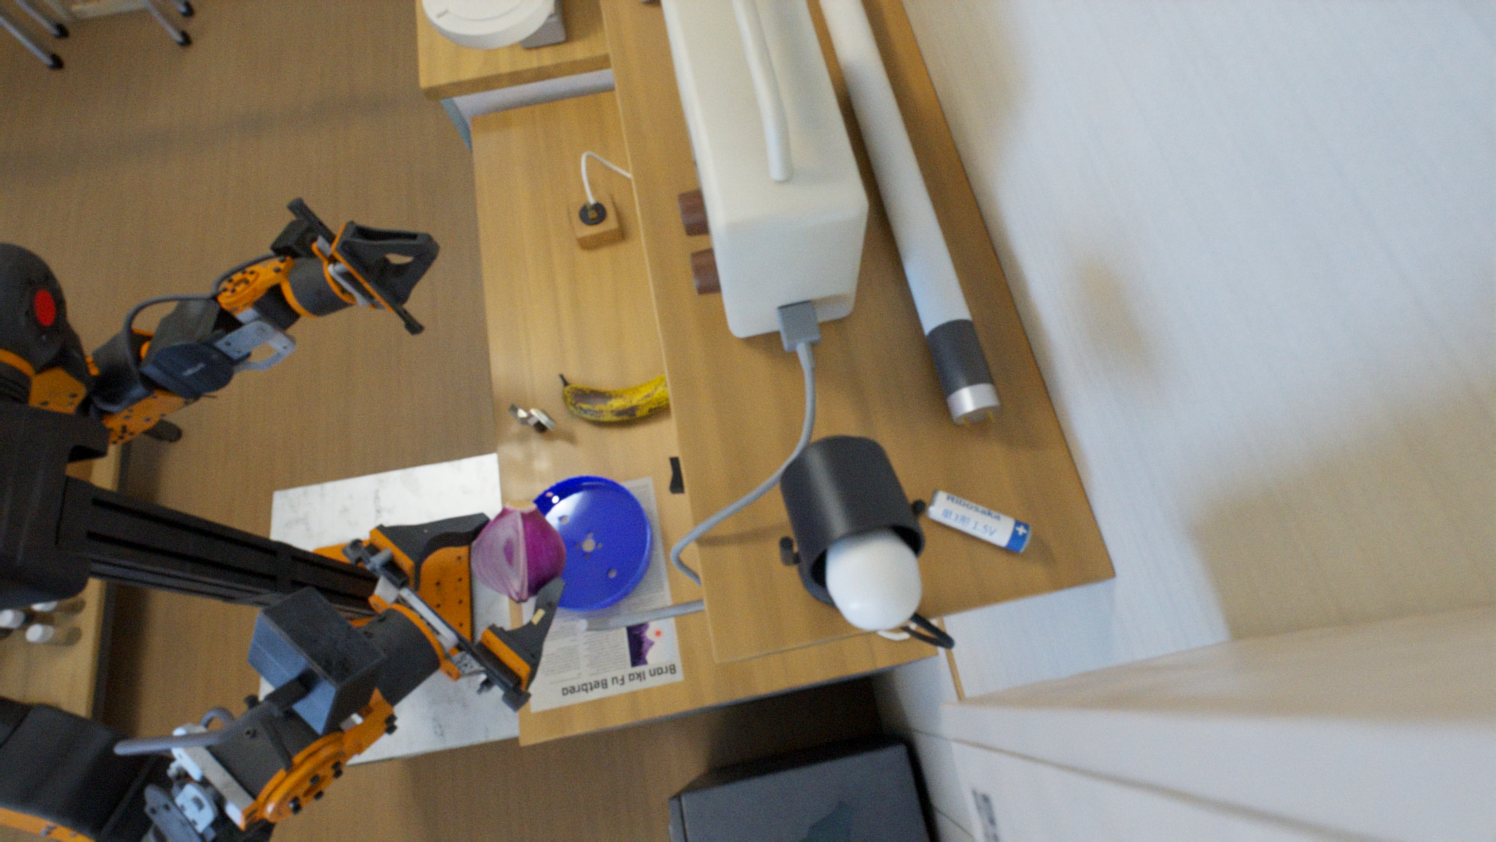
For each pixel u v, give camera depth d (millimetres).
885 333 424
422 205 2054
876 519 270
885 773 1116
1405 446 195
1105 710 133
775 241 338
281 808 438
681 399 414
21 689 1477
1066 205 346
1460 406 178
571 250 1041
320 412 1843
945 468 394
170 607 1684
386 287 765
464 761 1548
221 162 2133
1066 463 393
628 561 877
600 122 1120
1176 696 124
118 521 682
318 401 1854
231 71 2256
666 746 1544
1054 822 168
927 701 973
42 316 619
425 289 1958
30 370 607
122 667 1641
